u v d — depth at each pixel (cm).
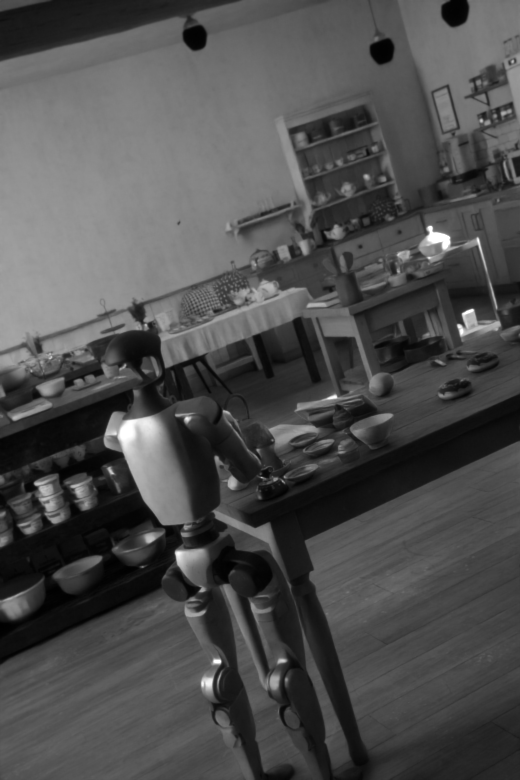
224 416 267.0
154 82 1006.6
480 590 391.7
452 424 299.0
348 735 304.0
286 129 1037.6
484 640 353.6
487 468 524.8
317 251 1034.3
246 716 299.6
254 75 1044.0
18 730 407.4
